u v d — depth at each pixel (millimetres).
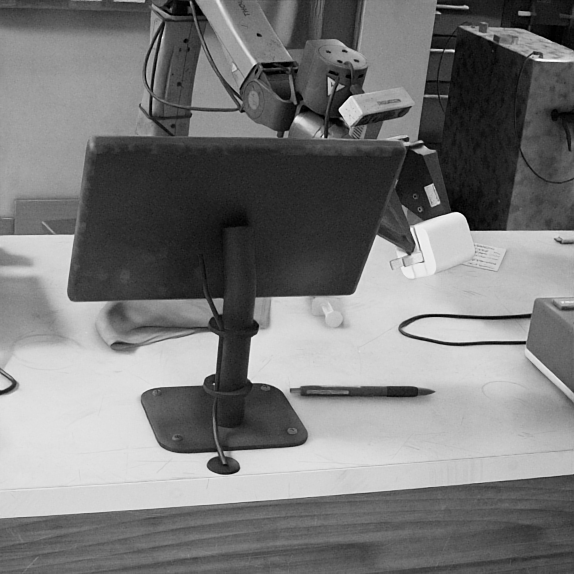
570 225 3678
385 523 1062
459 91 3808
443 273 1467
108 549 990
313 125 1372
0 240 1422
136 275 1049
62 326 1225
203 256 1024
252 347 1226
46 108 2502
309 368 1195
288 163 993
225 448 1033
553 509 1114
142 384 1129
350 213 1053
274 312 1310
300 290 1112
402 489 1054
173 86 1631
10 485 950
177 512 995
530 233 1637
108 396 1101
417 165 1356
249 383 1055
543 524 1118
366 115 1299
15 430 1028
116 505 976
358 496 1042
